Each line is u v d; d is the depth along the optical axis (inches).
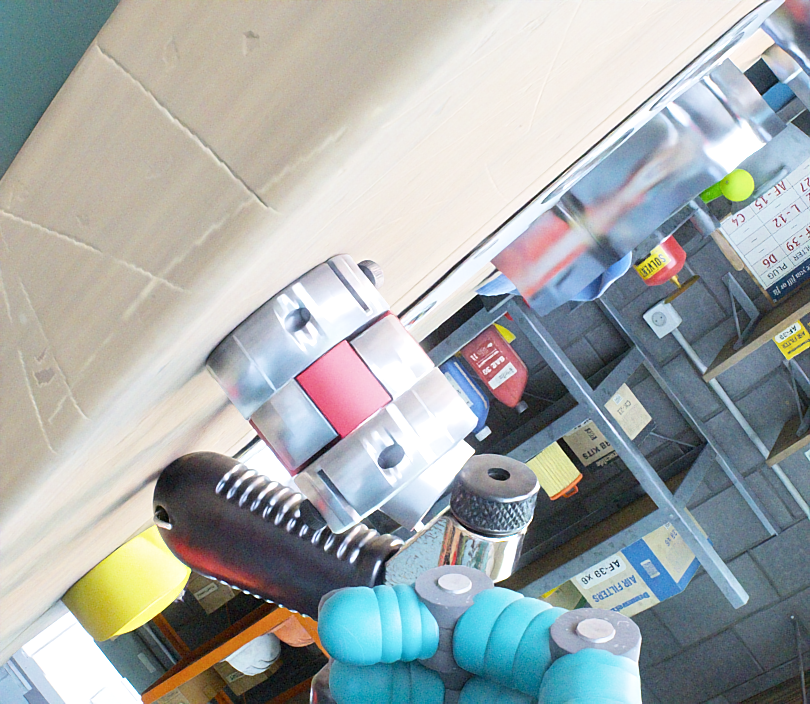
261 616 174.31
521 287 19.52
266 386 7.18
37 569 12.16
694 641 139.86
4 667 104.01
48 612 22.25
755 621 134.47
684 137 16.49
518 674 6.27
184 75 5.40
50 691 28.44
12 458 7.15
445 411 7.29
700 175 16.59
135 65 5.53
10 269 6.52
